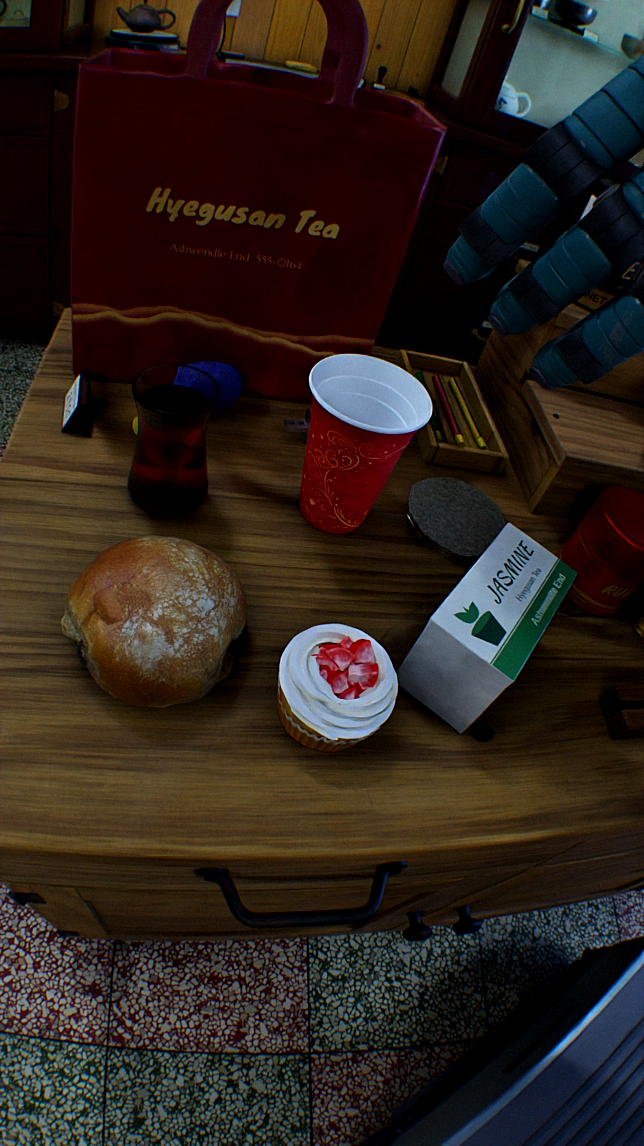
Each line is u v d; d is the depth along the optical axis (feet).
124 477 1.420
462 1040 2.708
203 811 0.991
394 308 5.453
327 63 1.294
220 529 1.390
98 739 1.023
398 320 5.562
